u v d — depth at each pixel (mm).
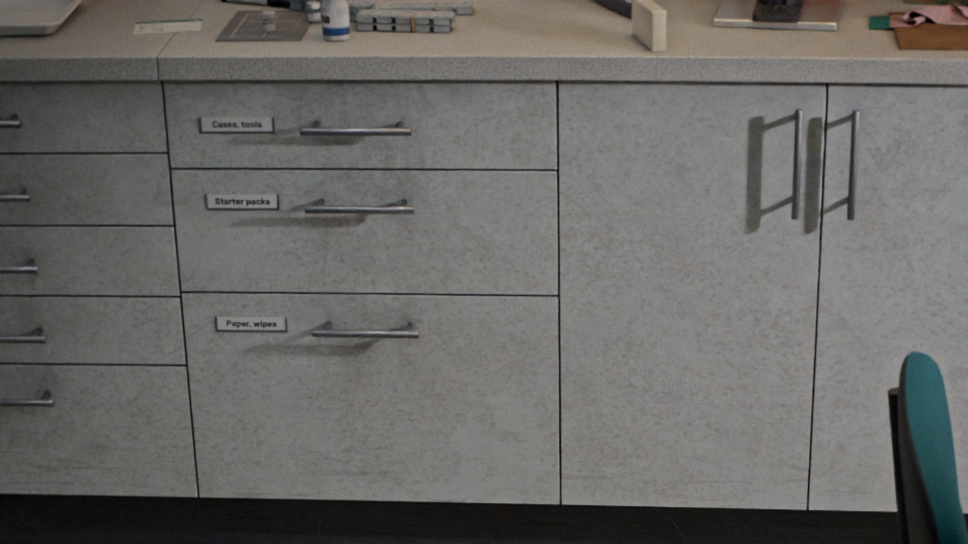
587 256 3385
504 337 3461
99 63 3288
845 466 3510
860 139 3260
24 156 3391
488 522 3687
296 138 3339
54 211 3429
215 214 3408
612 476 3556
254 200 3391
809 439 3494
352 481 3603
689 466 3535
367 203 3378
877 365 3425
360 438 3565
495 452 3555
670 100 3259
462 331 3462
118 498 3729
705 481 3545
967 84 3206
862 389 3446
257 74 3275
